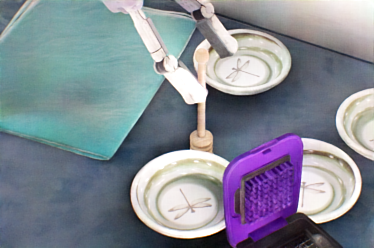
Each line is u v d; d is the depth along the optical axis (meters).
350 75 0.973
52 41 1.006
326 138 0.899
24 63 0.976
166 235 0.802
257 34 0.988
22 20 1.029
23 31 1.016
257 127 0.911
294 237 0.710
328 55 1.000
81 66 0.973
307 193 0.829
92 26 1.027
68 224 0.810
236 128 0.910
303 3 1.049
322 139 0.898
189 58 0.994
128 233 0.803
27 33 1.014
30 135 0.891
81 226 0.809
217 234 0.803
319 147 0.857
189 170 0.845
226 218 0.691
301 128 0.910
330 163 0.851
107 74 0.962
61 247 0.790
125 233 0.803
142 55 0.983
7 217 0.816
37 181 0.850
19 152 0.879
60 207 0.826
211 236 0.801
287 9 1.063
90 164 0.868
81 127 0.887
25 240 0.796
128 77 0.958
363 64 0.989
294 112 0.928
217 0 1.105
